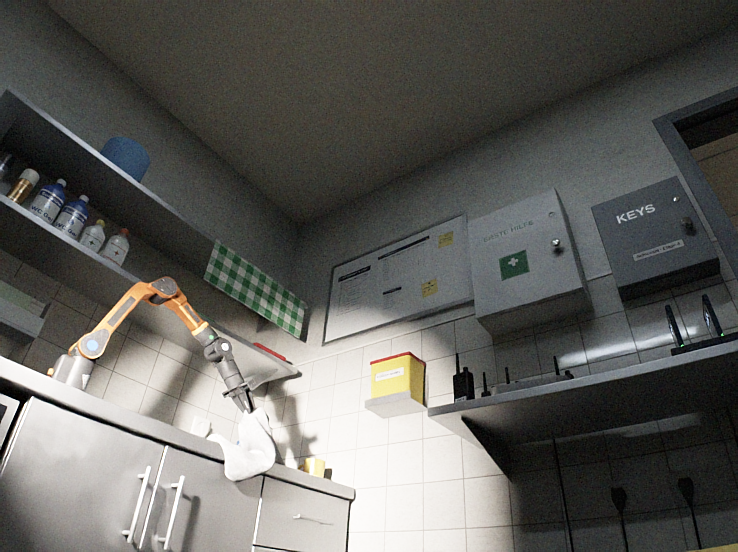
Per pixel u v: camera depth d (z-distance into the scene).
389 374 1.619
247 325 2.211
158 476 1.020
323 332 2.139
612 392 0.971
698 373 0.882
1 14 1.495
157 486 1.009
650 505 1.054
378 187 2.551
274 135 2.289
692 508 0.969
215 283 1.766
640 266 1.307
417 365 1.641
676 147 1.528
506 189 1.941
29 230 1.262
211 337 1.334
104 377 1.538
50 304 1.360
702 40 1.703
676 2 1.616
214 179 2.320
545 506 1.205
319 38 1.863
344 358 1.984
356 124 2.216
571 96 2.003
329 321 2.164
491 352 1.566
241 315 2.197
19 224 1.240
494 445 1.259
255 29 1.834
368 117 2.180
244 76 2.019
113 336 1.614
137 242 1.822
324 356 2.061
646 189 1.425
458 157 2.259
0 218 1.219
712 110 1.528
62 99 1.682
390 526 1.443
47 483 0.811
